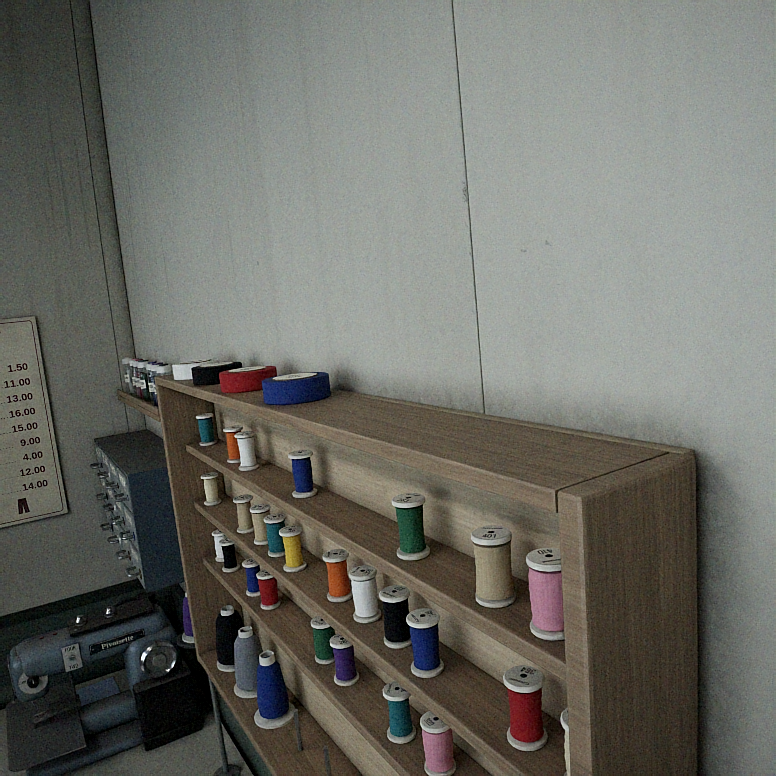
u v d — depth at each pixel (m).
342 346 0.761
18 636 1.784
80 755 1.498
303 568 0.853
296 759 0.920
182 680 1.572
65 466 1.821
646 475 0.350
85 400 1.837
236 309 1.063
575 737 0.352
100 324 1.844
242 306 1.036
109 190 1.829
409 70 0.570
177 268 1.344
